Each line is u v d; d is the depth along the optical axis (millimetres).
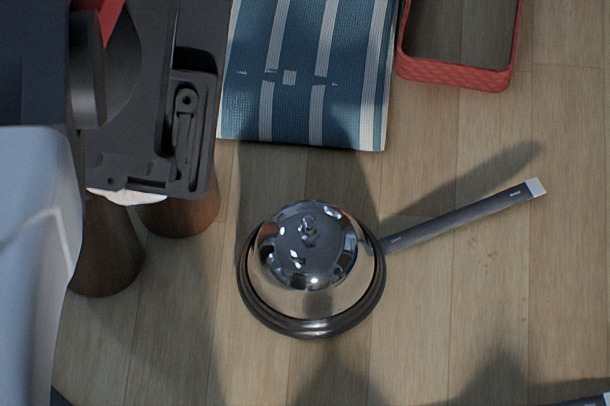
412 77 1036
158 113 651
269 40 1048
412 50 1052
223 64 668
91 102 490
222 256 977
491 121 1027
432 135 1021
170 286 967
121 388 935
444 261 979
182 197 670
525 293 969
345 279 930
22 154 457
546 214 995
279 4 1062
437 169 1009
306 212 937
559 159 1014
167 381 938
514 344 953
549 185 1005
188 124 666
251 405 932
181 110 666
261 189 1000
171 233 977
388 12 1059
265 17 1057
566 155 1016
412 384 940
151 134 651
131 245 946
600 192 1003
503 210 996
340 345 951
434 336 955
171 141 668
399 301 965
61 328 953
